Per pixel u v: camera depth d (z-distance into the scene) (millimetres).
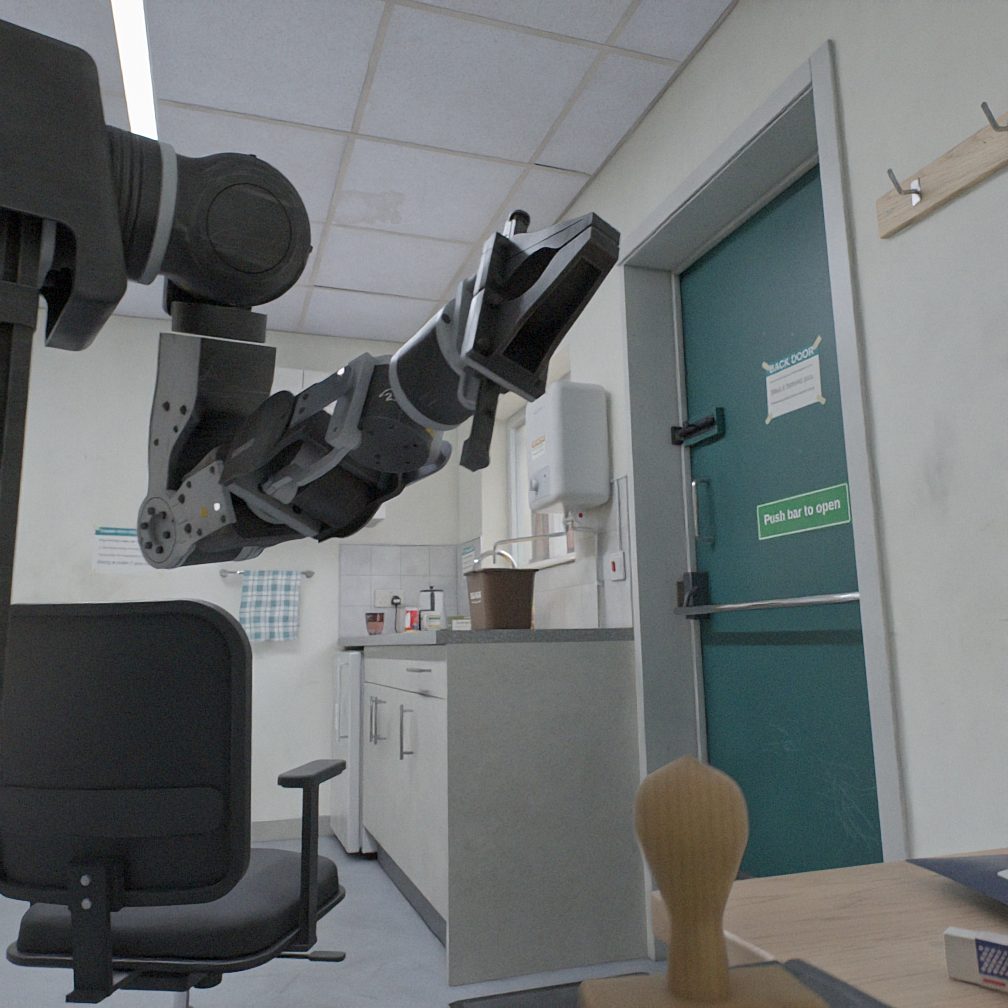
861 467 1649
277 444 524
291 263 604
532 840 2334
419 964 2355
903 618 1554
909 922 427
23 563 3774
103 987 1234
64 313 529
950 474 1467
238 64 2341
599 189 2910
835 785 1982
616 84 2460
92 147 518
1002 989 342
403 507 4375
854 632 1943
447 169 2876
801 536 2132
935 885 490
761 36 2046
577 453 2677
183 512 601
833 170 1759
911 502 1547
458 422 483
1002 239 1387
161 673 1269
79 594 3825
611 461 2738
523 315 397
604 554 2742
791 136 2031
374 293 3874
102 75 2375
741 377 2406
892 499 1591
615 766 2449
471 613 2565
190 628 1271
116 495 3946
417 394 465
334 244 3402
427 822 2472
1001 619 1361
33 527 3812
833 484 2026
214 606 1274
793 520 2161
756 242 2363
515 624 2468
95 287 508
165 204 554
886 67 1649
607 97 2518
